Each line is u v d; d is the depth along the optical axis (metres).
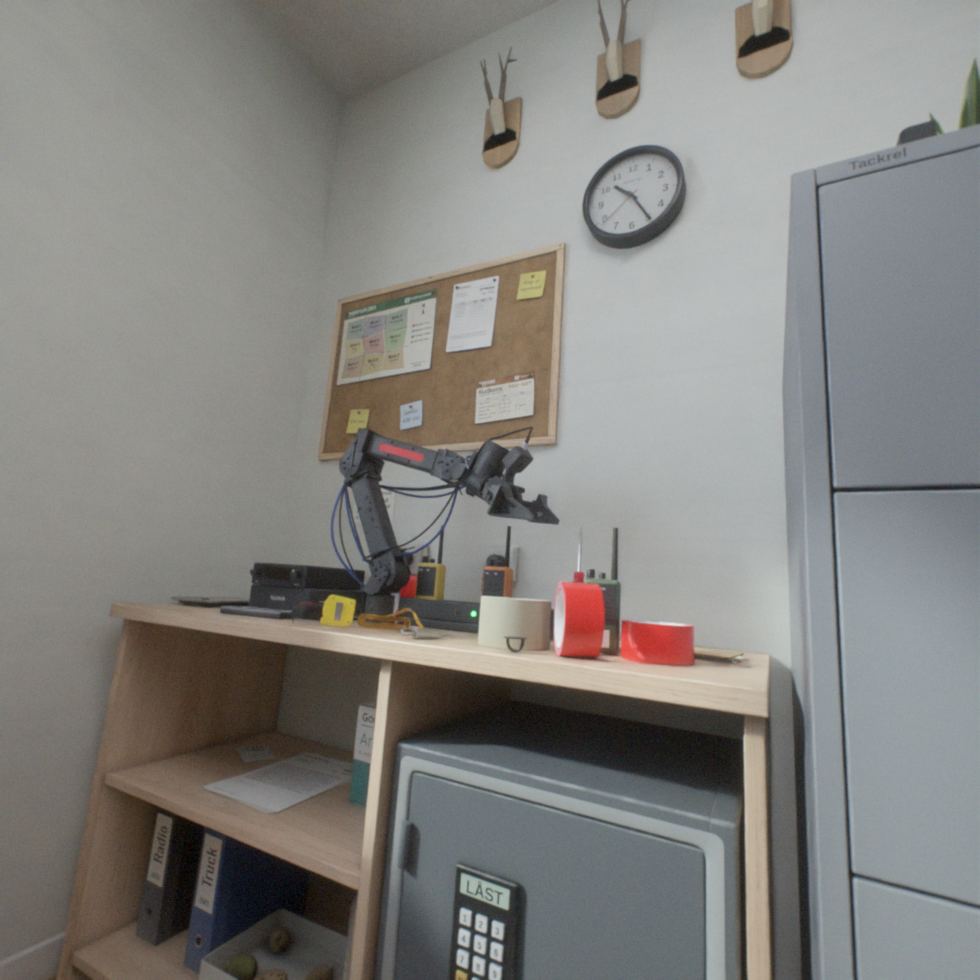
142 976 1.034
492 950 0.700
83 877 1.107
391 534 1.176
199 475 1.446
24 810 1.092
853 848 0.433
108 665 1.236
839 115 1.151
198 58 1.475
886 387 0.484
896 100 1.104
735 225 1.211
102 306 1.245
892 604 0.452
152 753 1.235
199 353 1.455
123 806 1.178
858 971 0.418
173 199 1.402
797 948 0.917
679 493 1.155
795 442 0.620
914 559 0.451
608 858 0.670
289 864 1.222
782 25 1.233
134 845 1.196
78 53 1.215
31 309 1.124
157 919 1.128
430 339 1.549
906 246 0.498
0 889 1.055
